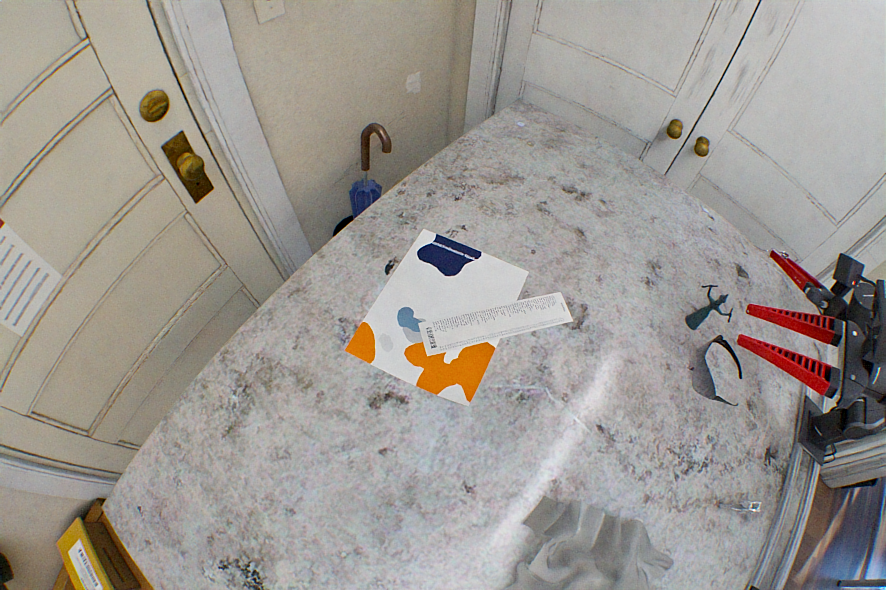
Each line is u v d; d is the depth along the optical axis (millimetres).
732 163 744
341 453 480
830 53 305
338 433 493
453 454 490
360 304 587
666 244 694
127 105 363
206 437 468
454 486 470
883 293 147
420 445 493
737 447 498
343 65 733
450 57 1046
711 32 510
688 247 698
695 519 444
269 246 933
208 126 546
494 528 445
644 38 649
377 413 510
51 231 346
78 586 393
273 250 958
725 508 449
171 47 361
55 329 419
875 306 159
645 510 455
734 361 576
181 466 441
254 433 480
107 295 528
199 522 406
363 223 664
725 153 740
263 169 731
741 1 387
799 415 521
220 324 934
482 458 489
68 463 522
